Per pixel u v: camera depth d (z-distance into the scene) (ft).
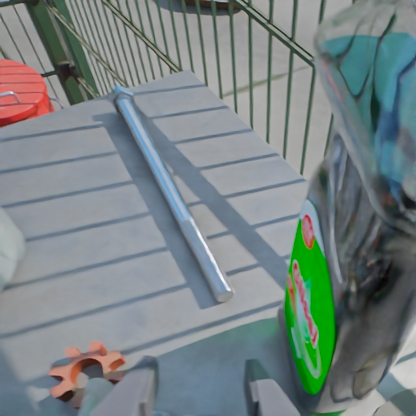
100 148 1.270
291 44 1.619
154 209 1.188
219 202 1.236
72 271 1.054
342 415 0.975
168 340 1.002
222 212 1.219
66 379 0.881
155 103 1.404
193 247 1.082
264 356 1.019
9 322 0.966
